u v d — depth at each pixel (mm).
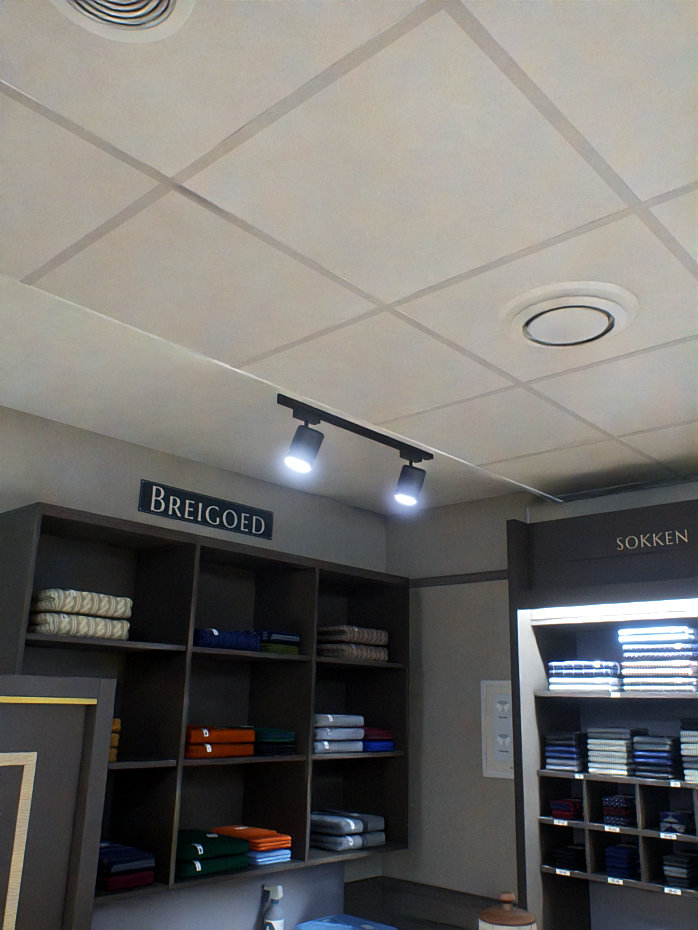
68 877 1755
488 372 2199
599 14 1058
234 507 3464
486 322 1914
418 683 3854
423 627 3909
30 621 2474
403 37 1104
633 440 2722
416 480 2983
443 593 3874
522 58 1133
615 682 2874
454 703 3692
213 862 2683
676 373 2175
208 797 3102
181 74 1178
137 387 2577
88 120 1277
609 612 2889
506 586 3647
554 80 1171
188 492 3294
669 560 2786
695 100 1203
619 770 2777
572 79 1169
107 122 1280
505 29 1085
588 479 3199
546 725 3048
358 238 1583
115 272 1731
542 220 1509
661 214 1481
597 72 1155
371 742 3390
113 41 1122
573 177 1385
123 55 1146
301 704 3123
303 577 3276
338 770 3642
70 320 2130
